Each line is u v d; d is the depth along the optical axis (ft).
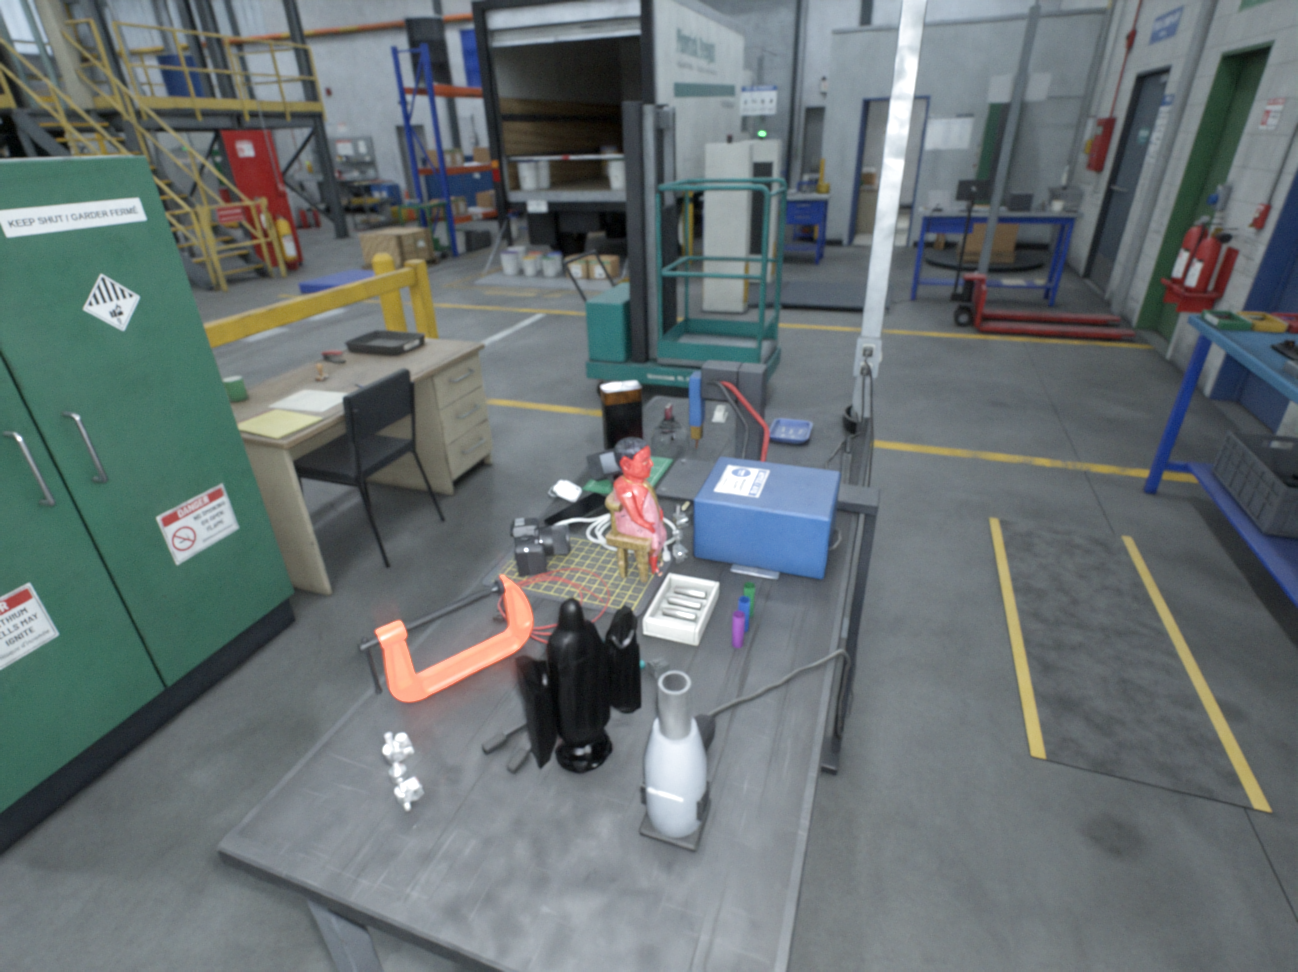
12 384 5.565
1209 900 5.418
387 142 58.673
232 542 7.720
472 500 11.820
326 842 2.925
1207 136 17.601
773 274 27.827
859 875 5.687
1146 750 6.699
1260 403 13.868
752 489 4.646
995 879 5.621
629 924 2.582
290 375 10.631
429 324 14.516
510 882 2.742
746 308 23.654
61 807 6.522
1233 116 16.909
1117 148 24.510
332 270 33.958
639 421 6.126
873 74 32.000
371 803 3.091
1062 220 21.588
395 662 3.475
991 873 5.667
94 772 6.774
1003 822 6.076
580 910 2.635
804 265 31.109
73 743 6.395
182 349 6.867
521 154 32.728
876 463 12.622
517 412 15.550
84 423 6.110
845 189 34.608
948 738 6.925
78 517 6.169
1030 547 9.949
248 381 18.240
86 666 6.411
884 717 7.197
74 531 6.154
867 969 5.051
